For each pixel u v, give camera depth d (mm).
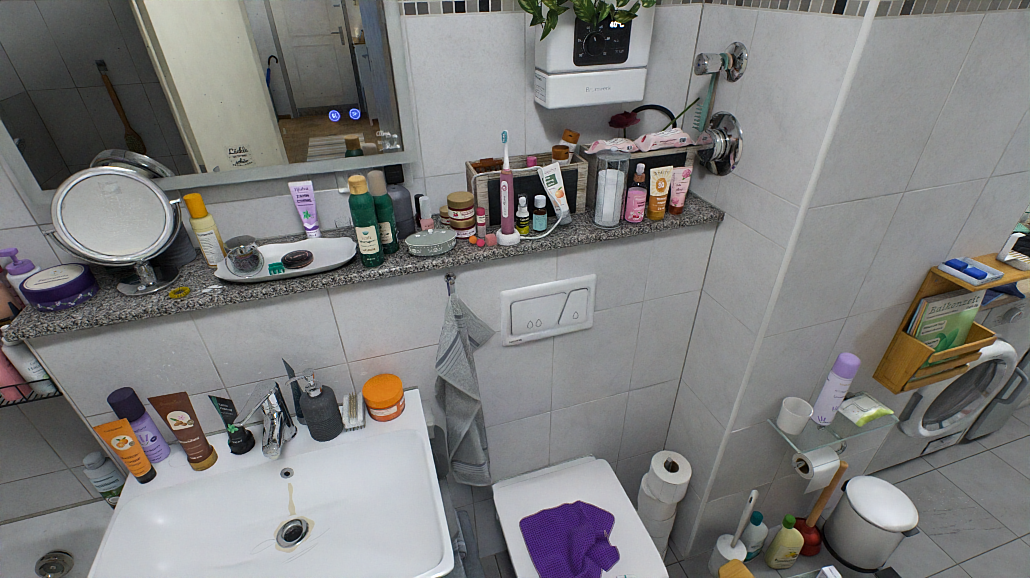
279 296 971
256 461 1028
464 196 1064
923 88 897
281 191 1069
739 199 1135
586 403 1442
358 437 1077
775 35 960
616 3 978
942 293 1272
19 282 939
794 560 1645
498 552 1734
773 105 995
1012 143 1056
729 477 1480
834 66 855
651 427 1611
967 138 1004
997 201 1151
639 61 1056
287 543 986
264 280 946
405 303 1068
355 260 1022
